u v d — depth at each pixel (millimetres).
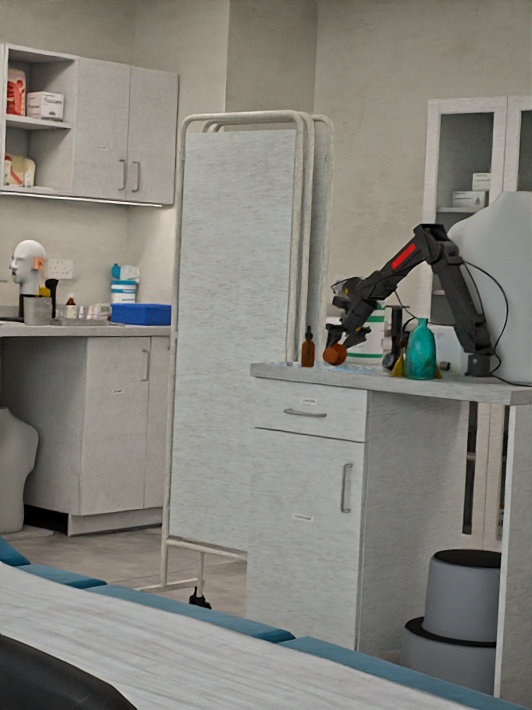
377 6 6951
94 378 6360
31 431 6453
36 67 6670
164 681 2008
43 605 2376
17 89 6478
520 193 4146
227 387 4870
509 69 6474
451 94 6678
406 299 6857
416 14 6802
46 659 797
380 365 4594
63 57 6439
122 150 6724
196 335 4963
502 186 5969
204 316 4937
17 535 6305
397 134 6881
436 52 6730
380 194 6951
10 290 6721
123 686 1972
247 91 6871
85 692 751
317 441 4279
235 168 4836
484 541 6044
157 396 6639
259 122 4945
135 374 6533
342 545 4221
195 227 4960
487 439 6029
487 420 6028
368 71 6990
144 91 6796
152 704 1904
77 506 6376
